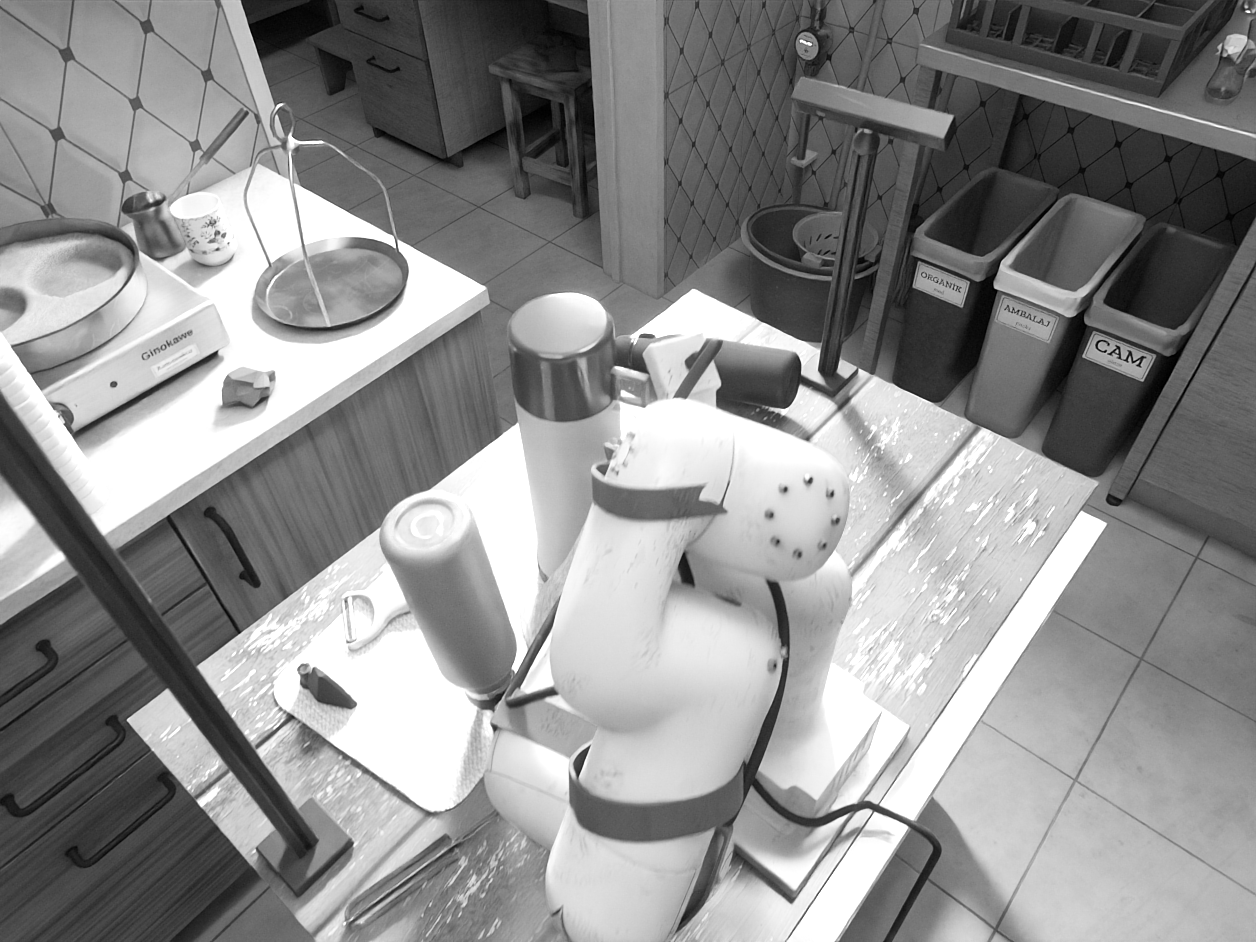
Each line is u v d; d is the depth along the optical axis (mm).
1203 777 1715
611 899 471
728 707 468
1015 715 1805
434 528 691
